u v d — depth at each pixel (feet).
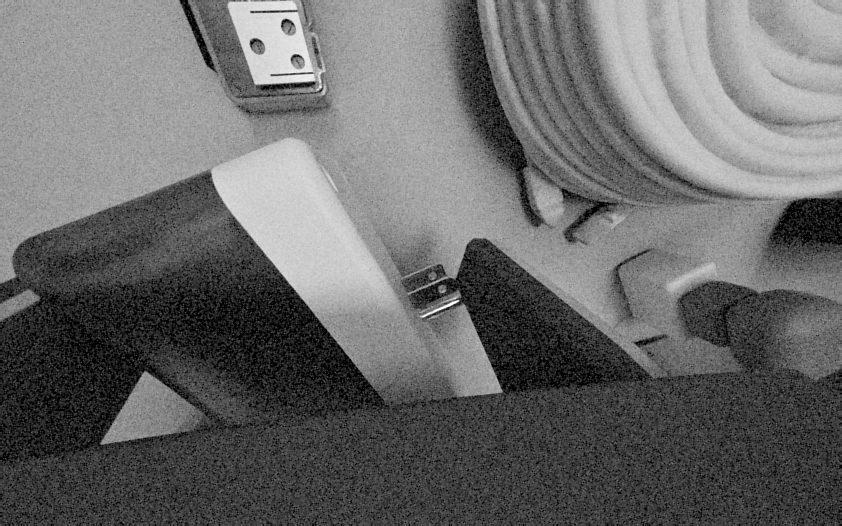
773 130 0.272
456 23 0.338
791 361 0.360
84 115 0.314
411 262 0.450
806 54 0.249
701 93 0.231
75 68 0.299
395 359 0.187
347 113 0.353
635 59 0.220
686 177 0.263
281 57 0.273
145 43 0.300
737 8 0.210
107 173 0.336
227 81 0.285
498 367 0.227
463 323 0.518
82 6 0.285
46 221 0.346
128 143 0.329
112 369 0.175
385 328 0.175
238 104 0.302
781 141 0.268
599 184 0.348
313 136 0.356
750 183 0.269
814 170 0.282
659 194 0.326
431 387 0.203
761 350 0.371
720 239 0.544
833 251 0.606
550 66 0.250
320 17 0.314
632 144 0.258
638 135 0.242
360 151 0.372
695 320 0.444
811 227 0.513
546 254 0.490
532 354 0.186
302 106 0.328
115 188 0.343
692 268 0.443
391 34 0.330
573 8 0.216
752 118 0.262
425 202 0.415
